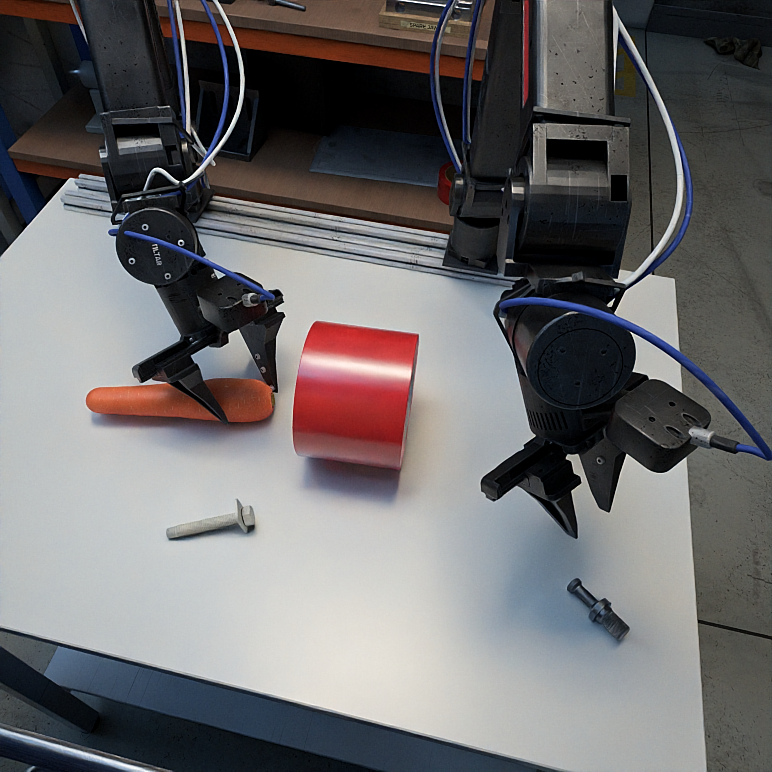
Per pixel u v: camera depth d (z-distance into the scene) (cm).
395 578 60.1
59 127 162.5
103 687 111.3
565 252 41.6
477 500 65.1
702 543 155.2
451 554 61.6
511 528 63.4
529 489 46.8
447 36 115.5
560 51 40.8
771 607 146.2
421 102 173.9
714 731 130.6
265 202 150.9
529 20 42.6
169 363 60.4
